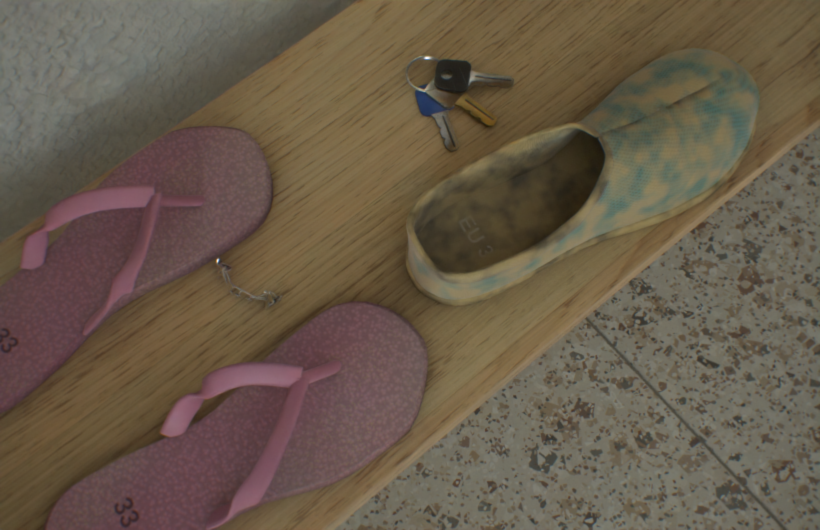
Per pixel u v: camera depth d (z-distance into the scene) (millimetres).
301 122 647
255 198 611
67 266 597
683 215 618
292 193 628
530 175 619
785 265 819
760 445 765
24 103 611
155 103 694
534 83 655
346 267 609
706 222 835
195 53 683
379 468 563
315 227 619
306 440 556
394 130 644
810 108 644
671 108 591
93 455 569
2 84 588
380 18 676
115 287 568
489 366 584
